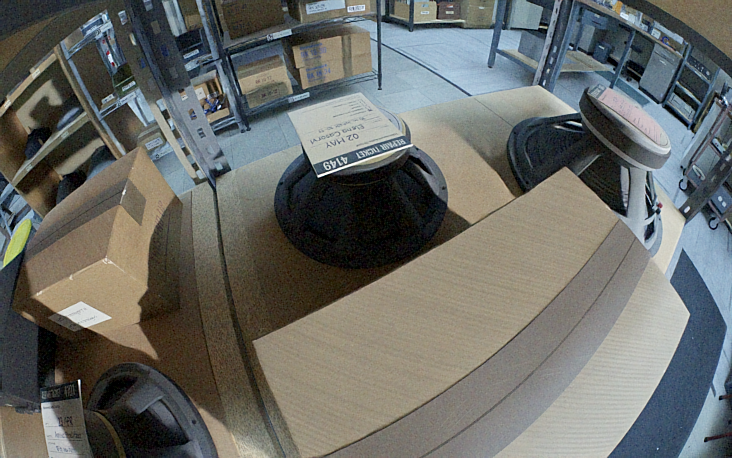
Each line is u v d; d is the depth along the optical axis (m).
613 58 2.545
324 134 0.297
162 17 0.214
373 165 0.277
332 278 0.319
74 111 0.777
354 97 0.348
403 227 0.326
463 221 0.361
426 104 1.516
